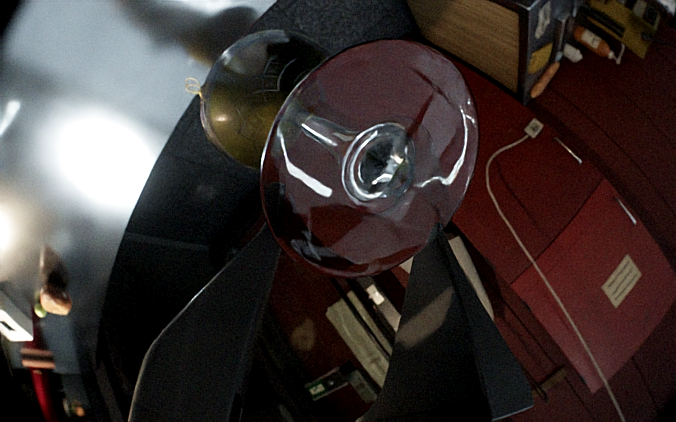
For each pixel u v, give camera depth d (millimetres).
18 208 129
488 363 59
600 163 821
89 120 166
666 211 589
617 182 764
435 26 1077
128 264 1263
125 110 191
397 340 101
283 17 911
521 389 53
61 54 104
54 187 166
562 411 622
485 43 883
